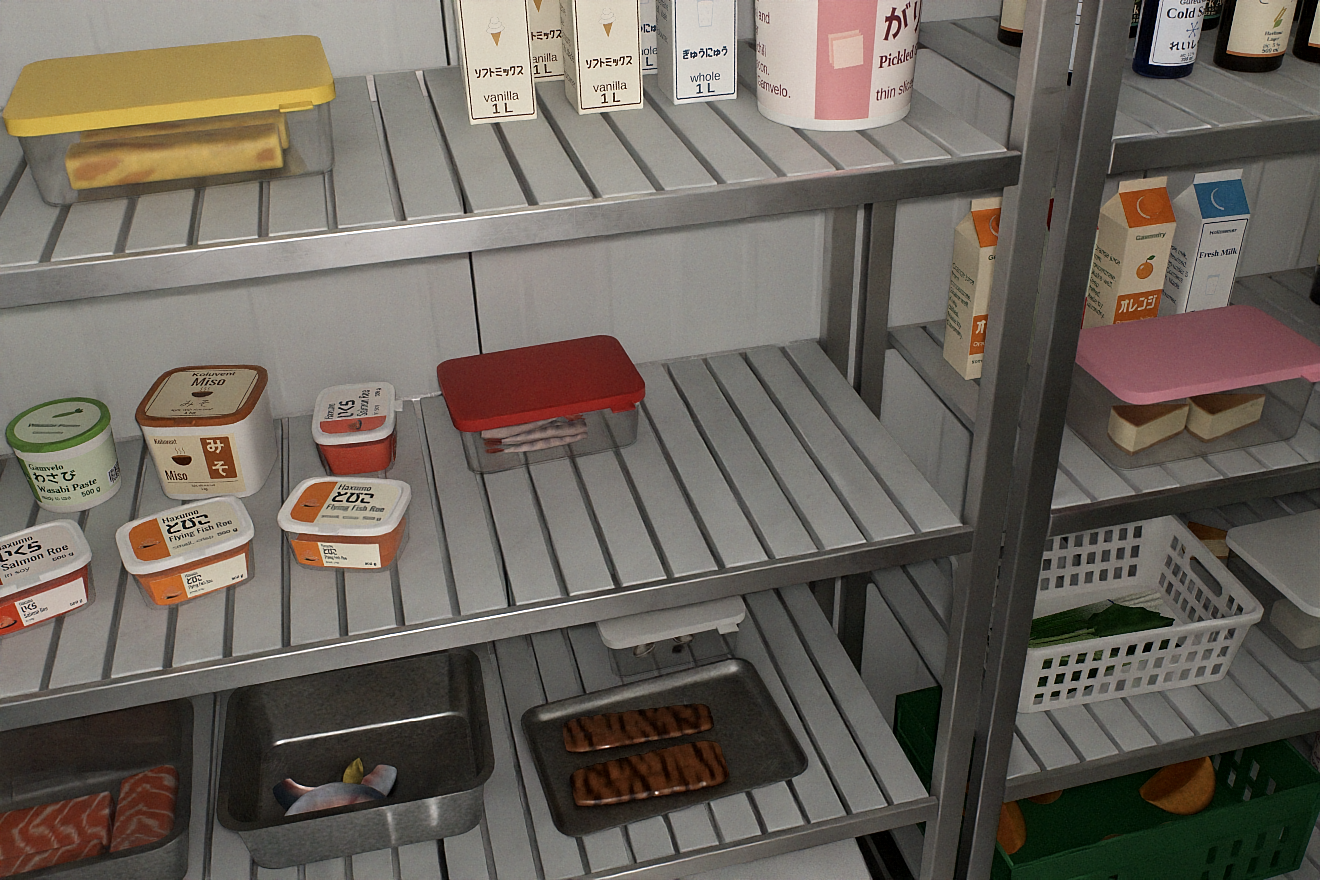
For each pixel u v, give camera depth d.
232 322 1.542
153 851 1.423
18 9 1.314
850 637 2.033
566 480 1.466
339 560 1.314
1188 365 1.432
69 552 1.265
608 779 1.607
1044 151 1.152
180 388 1.451
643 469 1.483
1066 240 1.207
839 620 2.040
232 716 1.603
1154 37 1.311
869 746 1.668
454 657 1.699
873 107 1.200
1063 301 1.243
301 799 1.536
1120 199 1.620
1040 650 1.626
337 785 1.558
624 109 1.283
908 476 1.456
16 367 1.502
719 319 1.713
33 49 1.336
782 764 1.642
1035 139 1.143
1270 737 1.694
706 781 1.607
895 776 1.622
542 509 1.422
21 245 1.015
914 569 1.989
